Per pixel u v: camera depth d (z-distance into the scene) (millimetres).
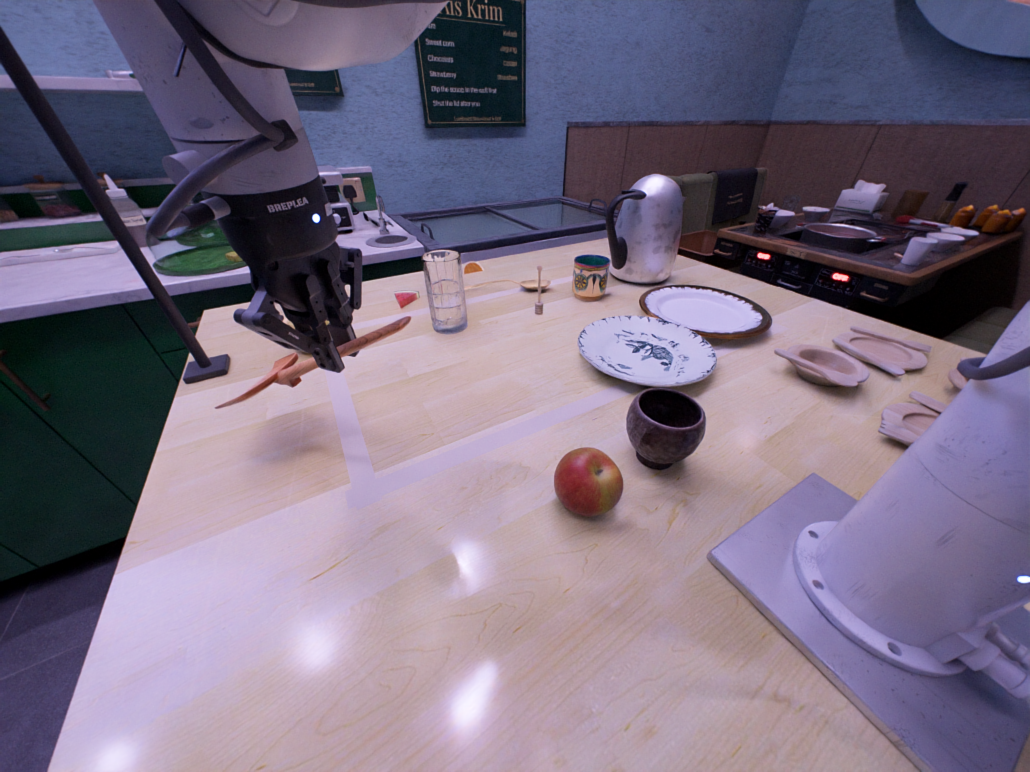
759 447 478
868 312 1911
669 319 738
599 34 1690
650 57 1869
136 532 382
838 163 2266
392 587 336
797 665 287
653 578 342
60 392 896
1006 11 1595
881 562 269
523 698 271
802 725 259
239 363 649
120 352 914
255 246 245
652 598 328
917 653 275
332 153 1429
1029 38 1567
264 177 222
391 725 260
